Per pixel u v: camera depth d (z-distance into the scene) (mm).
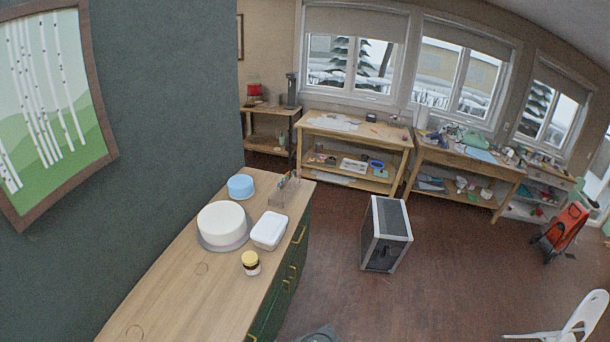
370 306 1402
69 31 242
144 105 560
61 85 276
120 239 547
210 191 1032
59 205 335
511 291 1324
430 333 1173
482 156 1819
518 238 1859
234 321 574
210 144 956
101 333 418
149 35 483
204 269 720
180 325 529
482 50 1660
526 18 1178
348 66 2357
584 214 1132
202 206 988
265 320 798
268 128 2991
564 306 985
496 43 1546
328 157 2669
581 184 1544
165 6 486
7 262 175
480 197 2151
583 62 1025
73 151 351
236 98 1068
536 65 1403
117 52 406
